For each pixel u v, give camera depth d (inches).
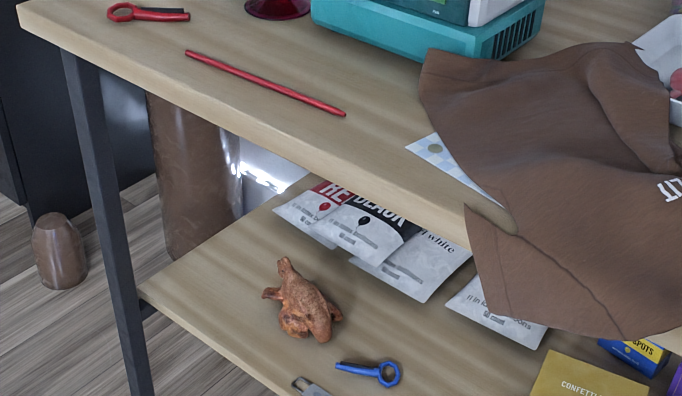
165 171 61.66
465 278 50.06
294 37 33.44
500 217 23.63
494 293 23.88
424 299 47.27
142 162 76.89
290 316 45.10
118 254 44.38
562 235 22.25
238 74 30.30
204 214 63.47
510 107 28.74
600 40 33.89
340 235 50.14
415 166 25.74
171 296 48.13
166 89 30.73
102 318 62.47
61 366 58.40
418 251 49.53
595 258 21.71
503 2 29.59
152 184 77.29
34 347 59.85
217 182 62.19
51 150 67.65
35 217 69.21
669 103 27.33
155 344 60.37
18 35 60.74
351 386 42.80
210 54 31.96
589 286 21.44
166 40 32.92
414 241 50.31
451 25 29.38
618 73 28.66
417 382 43.13
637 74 29.98
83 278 65.83
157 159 61.76
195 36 33.30
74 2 35.90
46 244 62.29
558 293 22.04
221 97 29.13
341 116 28.10
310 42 33.08
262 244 52.31
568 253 21.94
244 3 36.25
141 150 76.13
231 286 48.97
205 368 58.56
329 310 45.39
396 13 30.58
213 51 32.19
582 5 36.97
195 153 59.85
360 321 46.78
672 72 31.35
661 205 21.78
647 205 21.93
